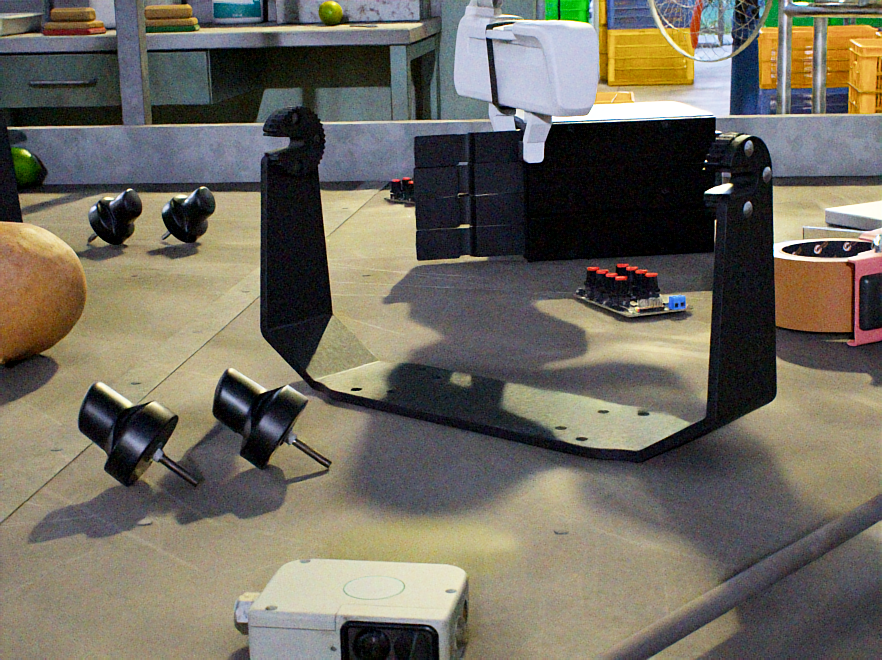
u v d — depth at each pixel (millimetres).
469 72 1464
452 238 1445
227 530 797
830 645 646
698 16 3967
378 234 1607
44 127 2030
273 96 3519
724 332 832
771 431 928
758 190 839
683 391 1016
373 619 621
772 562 683
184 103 3093
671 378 1046
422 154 1418
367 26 3055
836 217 1568
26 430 976
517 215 1450
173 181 2009
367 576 661
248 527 800
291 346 1062
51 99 3129
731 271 830
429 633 616
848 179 1868
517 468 877
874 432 920
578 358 1104
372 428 958
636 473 862
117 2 1994
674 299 1216
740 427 937
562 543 765
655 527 782
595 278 1272
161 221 1726
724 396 841
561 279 1365
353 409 999
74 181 2027
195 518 815
